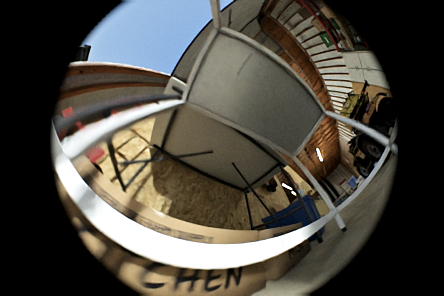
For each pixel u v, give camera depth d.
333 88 2.497
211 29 0.939
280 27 1.858
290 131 0.526
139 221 0.076
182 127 0.582
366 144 0.449
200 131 0.599
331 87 2.584
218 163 0.741
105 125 0.081
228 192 0.887
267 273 0.082
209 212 0.598
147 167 0.545
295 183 3.397
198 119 0.557
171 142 0.640
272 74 0.365
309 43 1.652
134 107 0.827
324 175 7.330
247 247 0.060
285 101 0.432
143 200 0.373
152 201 0.410
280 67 0.340
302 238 0.074
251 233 0.168
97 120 0.358
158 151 0.604
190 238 0.103
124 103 0.137
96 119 0.350
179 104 0.365
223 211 0.672
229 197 0.839
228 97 0.435
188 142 0.641
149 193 0.432
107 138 0.086
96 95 0.301
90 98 0.247
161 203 0.440
